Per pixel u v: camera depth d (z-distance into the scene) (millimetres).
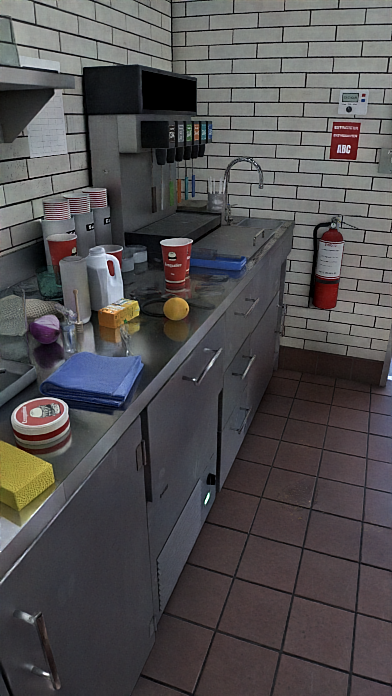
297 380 2749
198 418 1309
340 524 1762
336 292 2439
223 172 2492
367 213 2336
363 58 2061
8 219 1449
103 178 1783
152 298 1381
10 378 942
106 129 1698
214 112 2379
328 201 2376
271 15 2111
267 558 1624
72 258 1173
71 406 864
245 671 1274
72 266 1129
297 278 2596
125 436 869
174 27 2271
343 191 2329
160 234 1817
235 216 2541
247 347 1808
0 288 1434
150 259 1759
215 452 1629
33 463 668
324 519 1786
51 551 681
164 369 1005
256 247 1876
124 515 920
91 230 1625
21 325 1159
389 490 1925
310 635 1368
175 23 2262
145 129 1677
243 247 1874
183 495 1340
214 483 1580
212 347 1333
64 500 696
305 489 1934
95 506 795
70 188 1725
